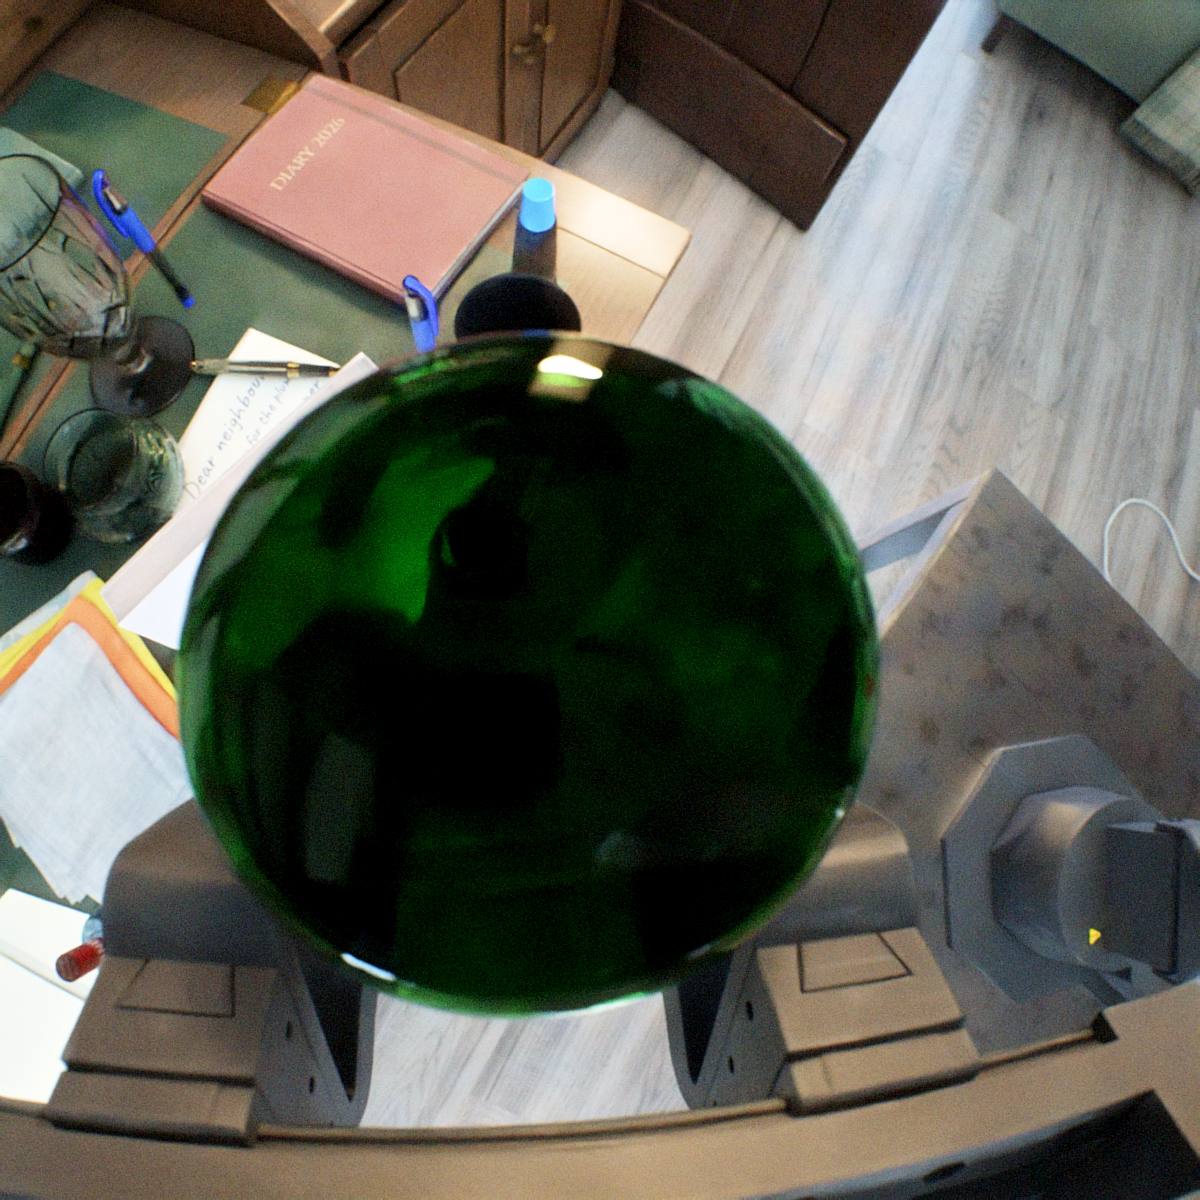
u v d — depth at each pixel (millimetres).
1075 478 1450
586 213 539
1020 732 520
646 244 541
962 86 1635
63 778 407
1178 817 526
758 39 1128
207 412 475
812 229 1471
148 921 61
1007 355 1482
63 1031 388
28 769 404
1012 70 1682
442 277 495
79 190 493
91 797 409
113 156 501
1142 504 1467
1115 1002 483
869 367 1425
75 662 420
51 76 508
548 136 1243
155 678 427
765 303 1420
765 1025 65
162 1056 53
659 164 1453
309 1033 70
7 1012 384
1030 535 550
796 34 1070
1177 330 1585
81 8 515
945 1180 54
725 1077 77
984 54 1678
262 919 63
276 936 63
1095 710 531
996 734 517
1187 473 1505
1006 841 484
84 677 420
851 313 1443
